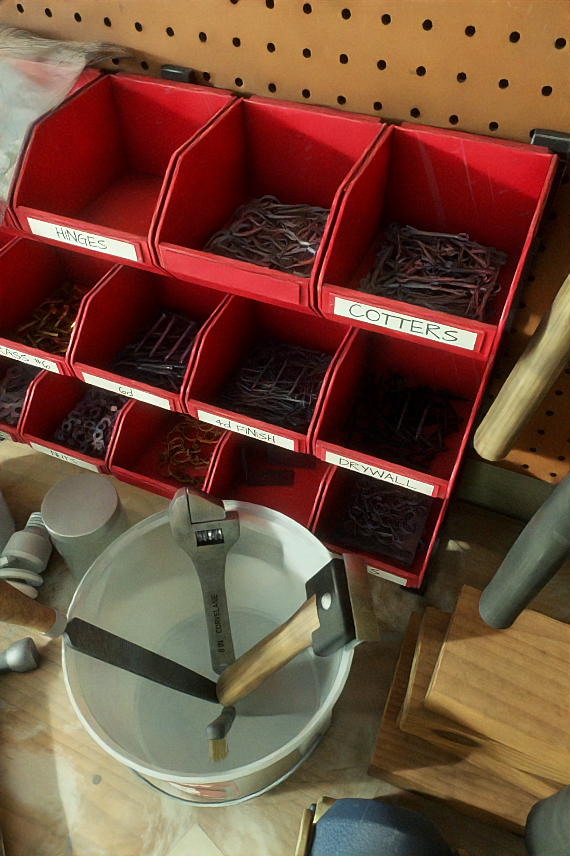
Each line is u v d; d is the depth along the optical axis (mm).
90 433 700
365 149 396
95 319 543
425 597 651
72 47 486
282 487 667
